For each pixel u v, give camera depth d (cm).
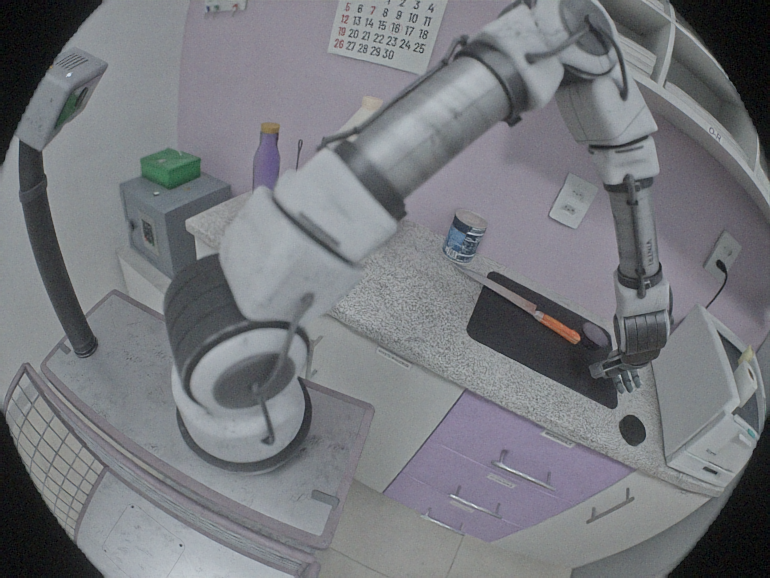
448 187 88.6
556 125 68.4
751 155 30.1
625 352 39.7
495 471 73.0
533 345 68.4
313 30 79.2
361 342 68.8
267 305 24.1
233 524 27.8
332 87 86.8
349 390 79.8
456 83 23.0
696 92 45.3
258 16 81.9
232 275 25.3
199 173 114.8
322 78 86.4
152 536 45.7
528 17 20.2
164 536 47.0
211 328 23.2
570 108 28.4
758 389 44.5
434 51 71.1
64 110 17.6
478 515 88.3
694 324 60.5
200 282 26.1
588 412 57.5
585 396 60.6
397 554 97.3
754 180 30.7
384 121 24.3
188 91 108.6
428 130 23.6
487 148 78.7
